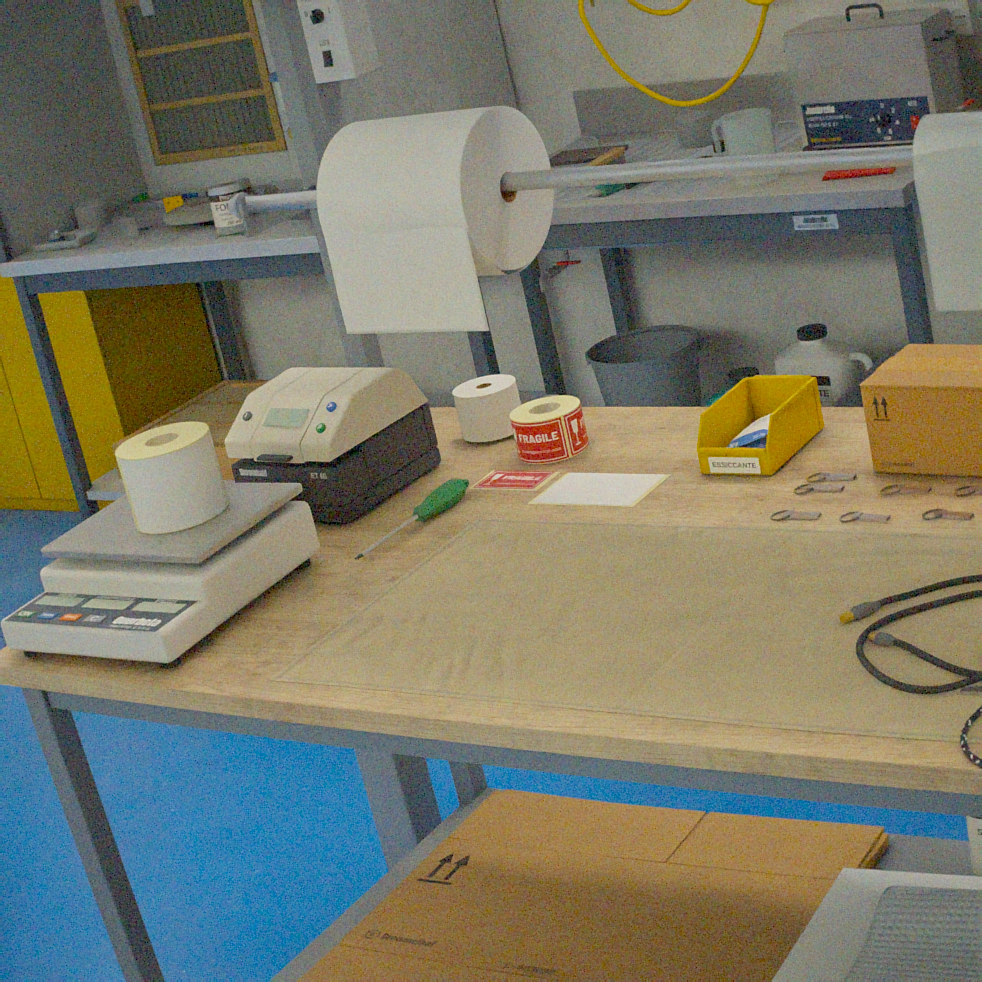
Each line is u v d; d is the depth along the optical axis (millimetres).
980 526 2271
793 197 3983
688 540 2421
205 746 4288
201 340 5979
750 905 2806
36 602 2546
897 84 4105
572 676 2141
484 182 2591
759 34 4579
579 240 4337
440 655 2265
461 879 3049
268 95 5258
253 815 3944
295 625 2439
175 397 5893
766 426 2613
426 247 2612
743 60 4614
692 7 4723
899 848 2911
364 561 2590
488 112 2594
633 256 5115
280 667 2330
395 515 2725
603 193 4305
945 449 2417
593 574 2387
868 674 1994
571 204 4299
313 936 3467
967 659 1974
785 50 4214
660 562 2377
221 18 5252
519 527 2582
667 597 2279
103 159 5487
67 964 3533
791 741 1903
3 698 4770
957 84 4185
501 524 2606
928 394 2400
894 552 2256
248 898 3638
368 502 2750
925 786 1812
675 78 4831
